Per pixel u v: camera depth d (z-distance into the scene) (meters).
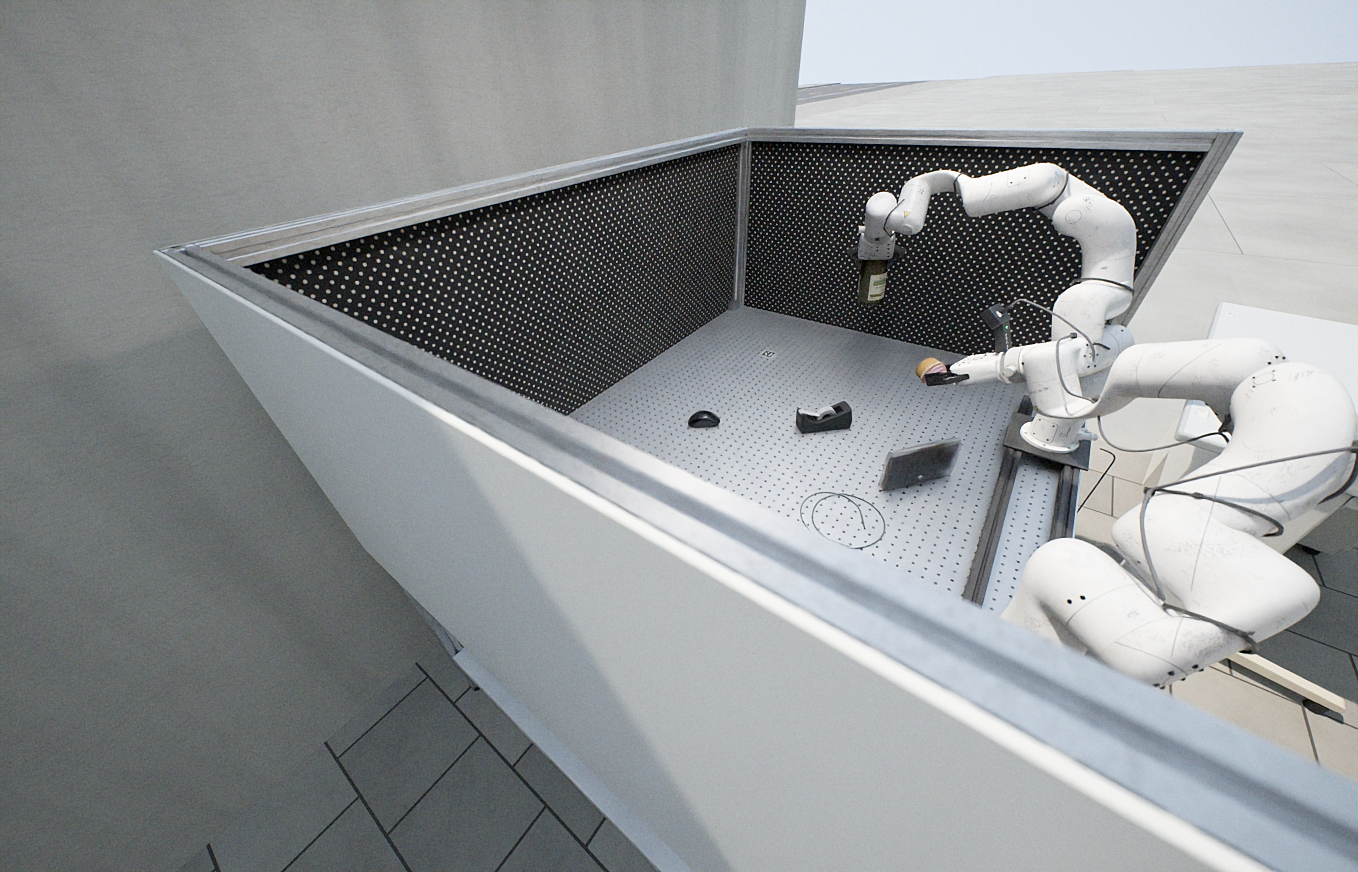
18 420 0.760
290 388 0.569
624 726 0.428
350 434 0.493
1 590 0.807
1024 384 1.494
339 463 0.642
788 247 1.842
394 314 0.964
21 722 0.882
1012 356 0.969
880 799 0.205
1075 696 0.153
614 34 1.400
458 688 1.536
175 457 0.930
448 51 1.070
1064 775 0.133
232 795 1.255
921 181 1.198
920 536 1.039
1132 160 1.184
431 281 1.001
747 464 1.258
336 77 0.930
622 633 0.298
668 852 1.008
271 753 1.303
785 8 2.034
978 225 1.442
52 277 0.739
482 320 1.130
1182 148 1.101
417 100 1.054
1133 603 0.520
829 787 0.230
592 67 1.379
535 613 0.410
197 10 0.764
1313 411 0.482
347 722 1.470
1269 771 0.131
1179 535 0.516
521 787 1.311
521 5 1.162
